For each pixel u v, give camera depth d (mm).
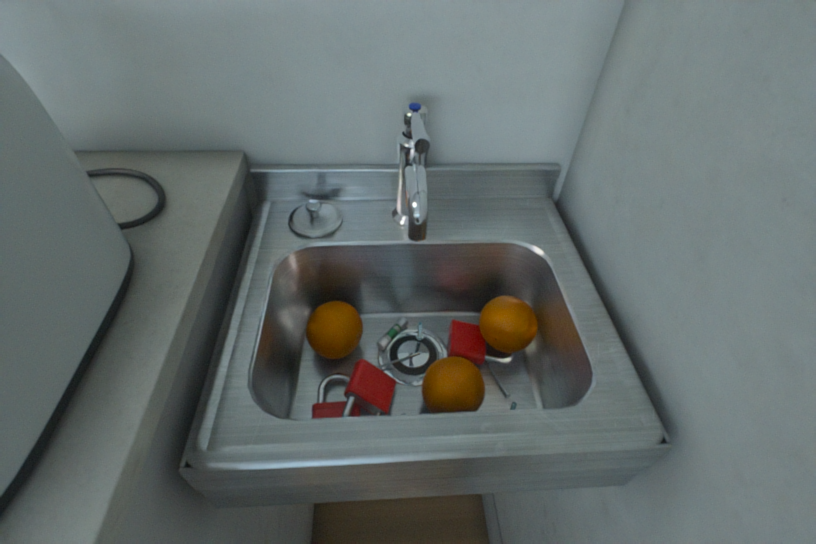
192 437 351
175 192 470
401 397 518
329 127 521
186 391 387
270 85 482
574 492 586
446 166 561
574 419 375
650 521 420
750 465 304
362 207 573
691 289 358
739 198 309
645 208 417
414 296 587
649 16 405
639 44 421
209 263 415
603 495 509
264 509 632
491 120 528
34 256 265
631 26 433
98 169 483
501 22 451
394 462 348
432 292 585
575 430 368
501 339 517
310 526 1021
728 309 321
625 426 372
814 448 259
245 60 462
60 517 250
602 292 501
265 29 442
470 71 485
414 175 452
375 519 1064
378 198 583
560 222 562
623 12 447
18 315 252
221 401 375
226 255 497
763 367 292
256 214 553
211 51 453
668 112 382
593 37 467
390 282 568
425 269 558
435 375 468
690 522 365
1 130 247
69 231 296
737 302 312
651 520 419
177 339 347
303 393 517
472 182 574
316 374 535
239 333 426
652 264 408
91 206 324
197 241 417
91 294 316
